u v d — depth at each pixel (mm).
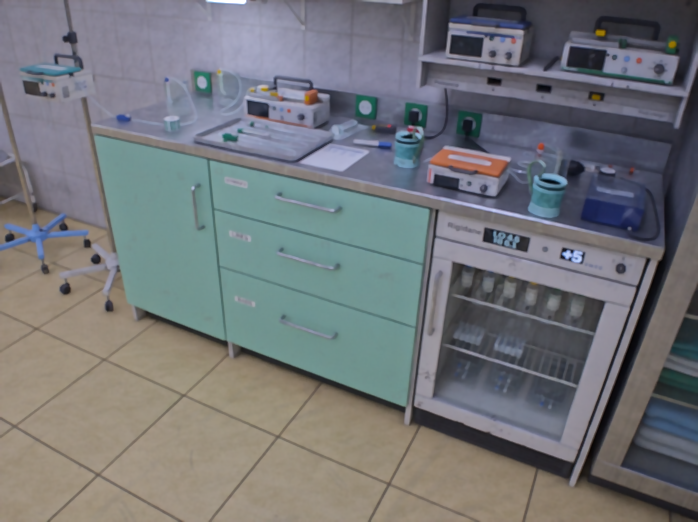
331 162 1709
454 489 1756
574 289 1467
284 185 1727
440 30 1781
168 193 1980
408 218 1579
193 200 1885
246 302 2048
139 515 1637
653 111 1522
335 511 1676
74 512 1634
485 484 1775
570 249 1424
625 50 1474
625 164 1771
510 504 1712
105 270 2831
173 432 1924
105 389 2092
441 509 1692
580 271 1439
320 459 1846
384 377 1901
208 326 2216
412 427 1981
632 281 1387
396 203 1575
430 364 1807
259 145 1824
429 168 1560
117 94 2700
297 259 1789
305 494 1726
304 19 2081
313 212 1723
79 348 2299
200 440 1898
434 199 1511
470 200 1495
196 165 1858
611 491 1758
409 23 1917
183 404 2042
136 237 2174
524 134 1876
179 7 2313
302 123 2003
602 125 1782
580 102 1600
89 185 3114
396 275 1687
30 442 1855
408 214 1574
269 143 1845
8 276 2752
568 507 1705
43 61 2837
